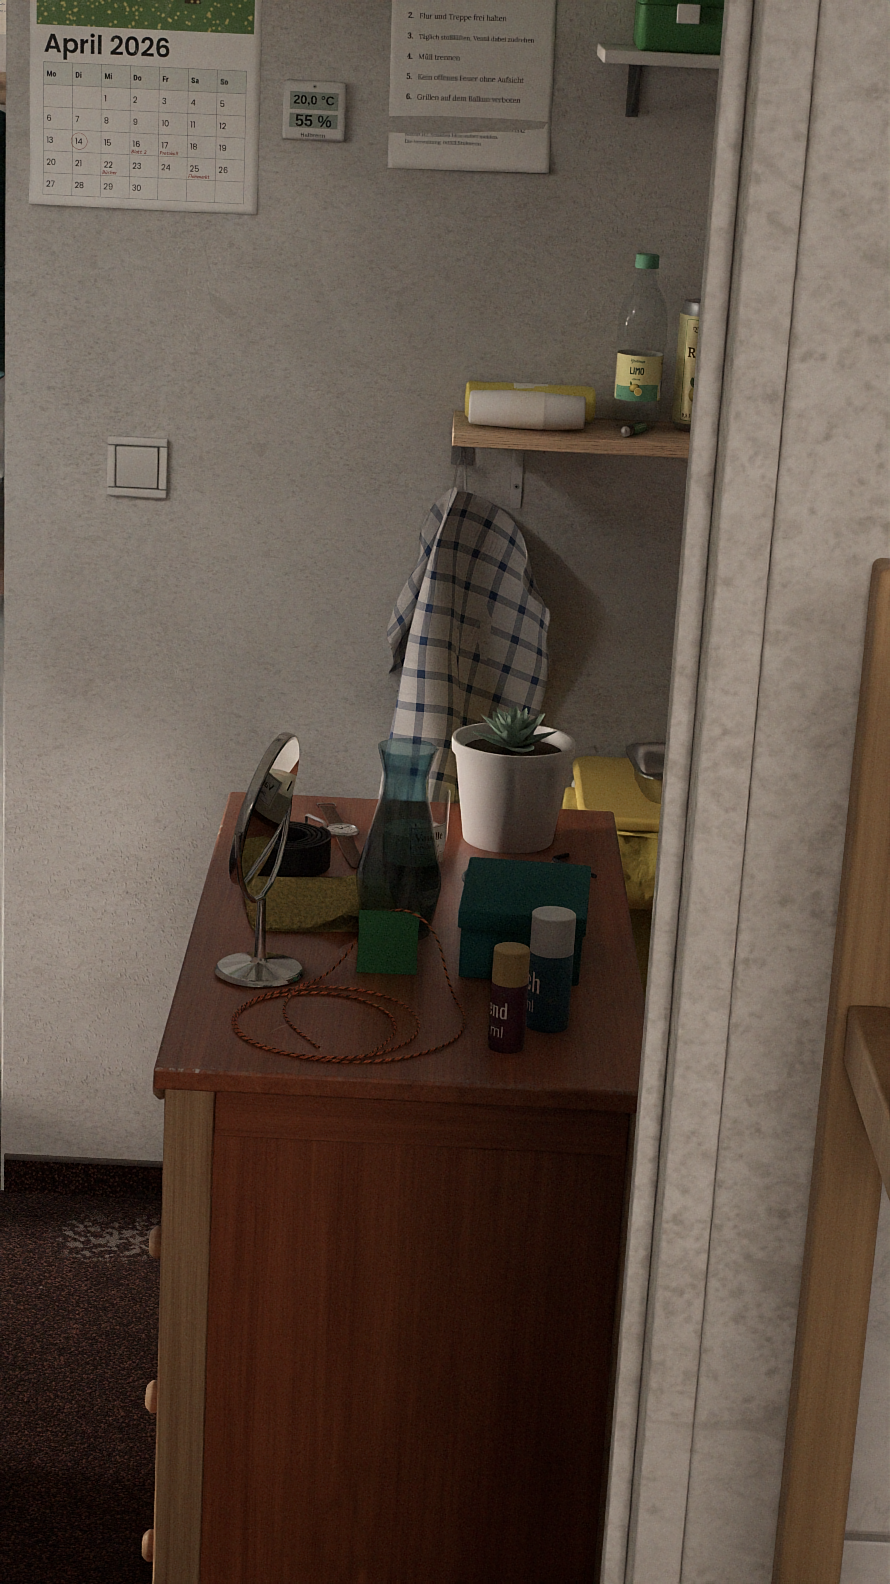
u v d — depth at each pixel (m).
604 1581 1.145
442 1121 2.577
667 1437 1.093
